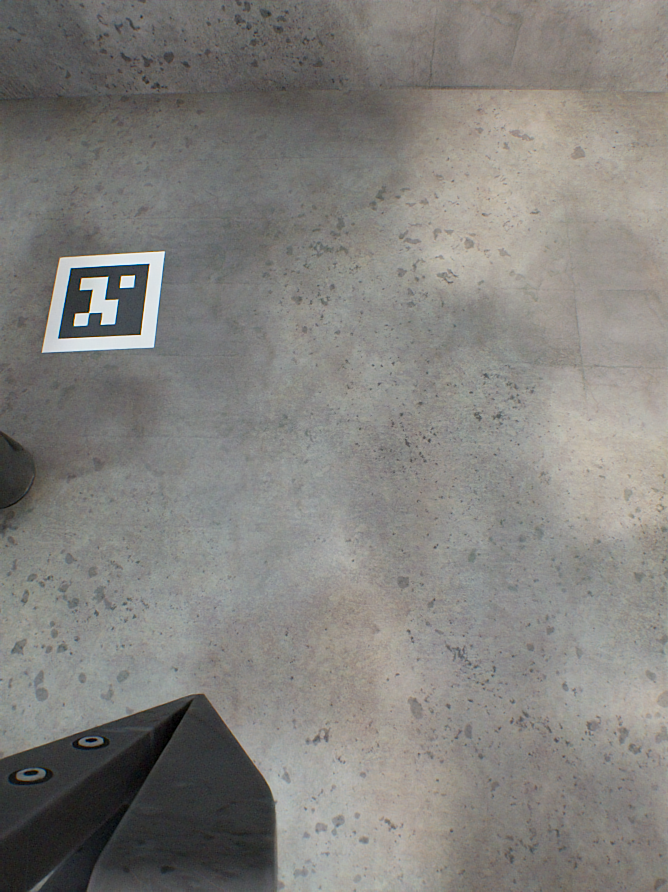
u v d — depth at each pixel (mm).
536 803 259
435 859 254
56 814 77
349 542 305
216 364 345
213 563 305
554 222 367
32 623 299
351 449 322
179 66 406
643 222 364
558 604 288
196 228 381
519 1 352
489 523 304
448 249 364
